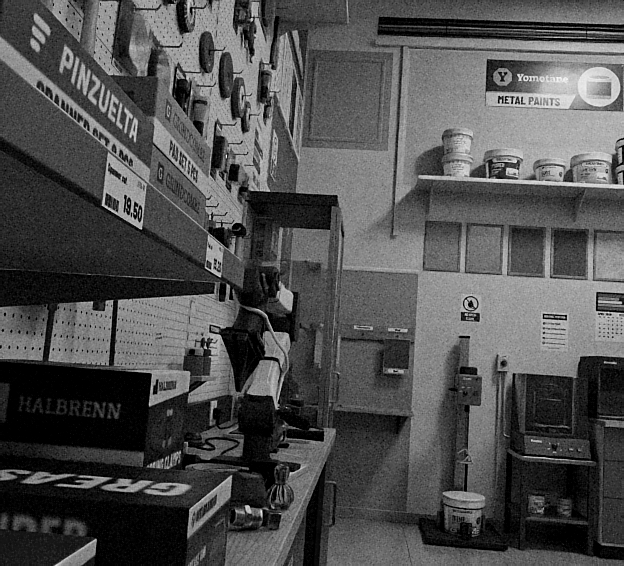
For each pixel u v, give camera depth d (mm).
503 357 5122
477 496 4721
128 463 625
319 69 5588
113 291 831
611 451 4480
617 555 4448
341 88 5554
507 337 5201
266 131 3333
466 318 5239
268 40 3232
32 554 353
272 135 4094
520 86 5452
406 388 5198
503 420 5094
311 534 2040
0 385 643
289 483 1426
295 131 5041
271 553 905
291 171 5110
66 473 528
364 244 5369
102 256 667
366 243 5369
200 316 2242
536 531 4994
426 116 5476
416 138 5457
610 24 5457
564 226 5286
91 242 581
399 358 5169
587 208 5293
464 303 5255
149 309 1715
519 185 5075
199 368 1932
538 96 5432
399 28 5588
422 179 5097
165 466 695
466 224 5338
